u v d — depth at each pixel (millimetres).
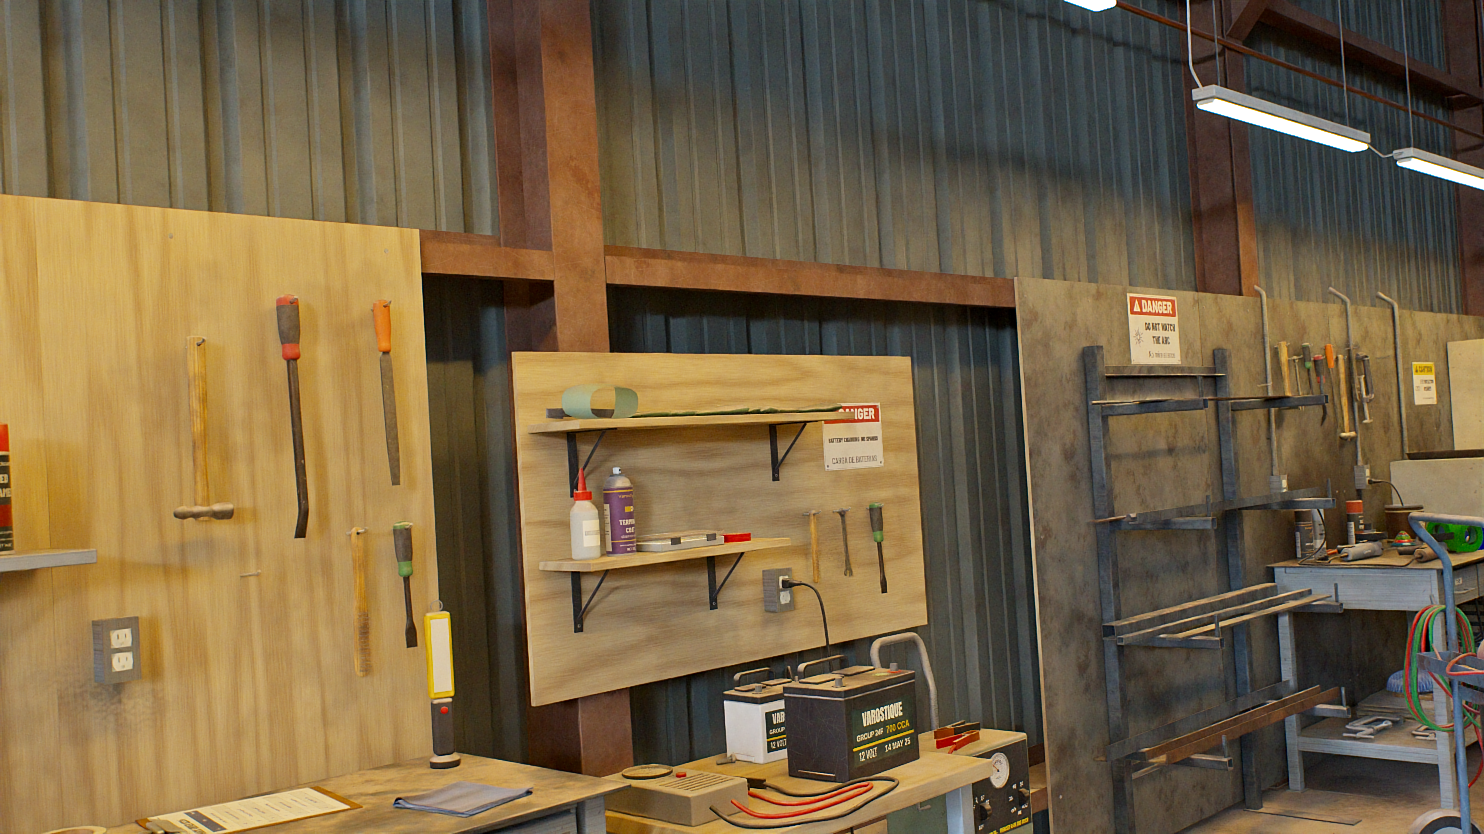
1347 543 6295
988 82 4895
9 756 2312
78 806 2384
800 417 3480
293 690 2673
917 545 4074
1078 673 4648
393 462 2793
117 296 2482
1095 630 4739
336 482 2763
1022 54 5037
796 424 3735
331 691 2728
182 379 2556
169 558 2519
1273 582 5735
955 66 4735
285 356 2653
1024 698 4843
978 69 4832
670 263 3469
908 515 4053
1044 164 5107
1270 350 5847
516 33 3405
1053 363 4654
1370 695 6050
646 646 3315
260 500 2648
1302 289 6644
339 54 3113
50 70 2671
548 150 3219
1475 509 6164
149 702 2479
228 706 2580
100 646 2395
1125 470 4945
